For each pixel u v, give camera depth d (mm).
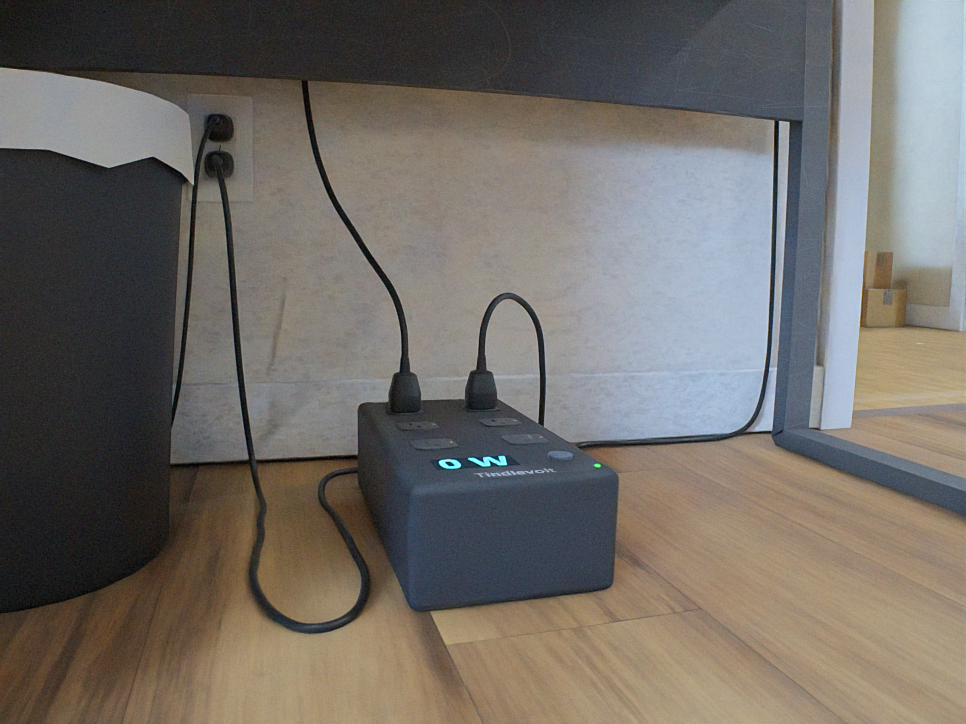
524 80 748
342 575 524
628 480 765
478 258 854
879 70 3008
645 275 914
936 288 2779
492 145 841
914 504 681
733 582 516
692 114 903
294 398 804
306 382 807
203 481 737
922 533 604
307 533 604
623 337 917
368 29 700
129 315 478
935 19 2705
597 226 888
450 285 849
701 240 929
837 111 948
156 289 505
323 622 441
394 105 805
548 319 887
